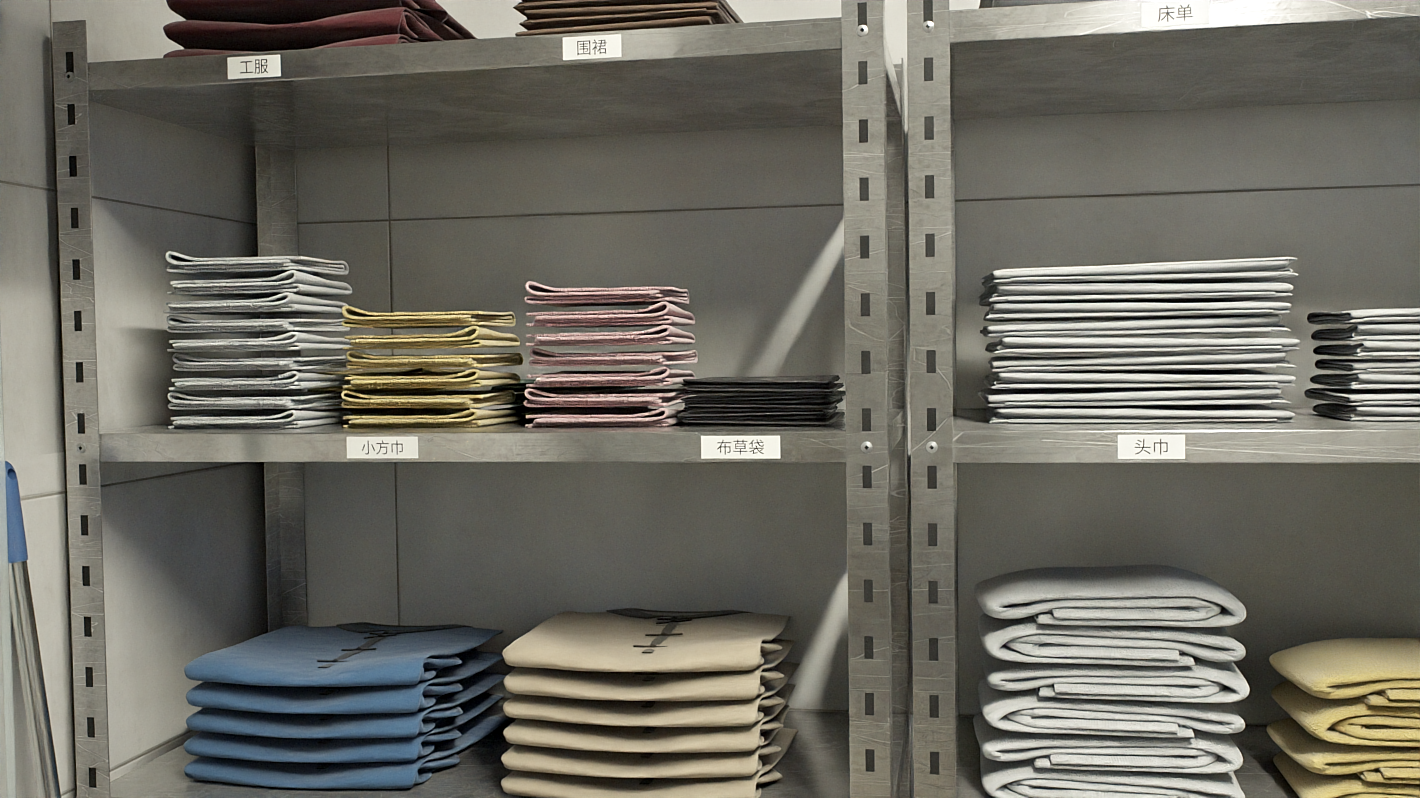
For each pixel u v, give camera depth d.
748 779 1.312
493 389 1.515
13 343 1.303
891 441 1.314
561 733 1.328
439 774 1.416
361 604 1.750
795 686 1.648
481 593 1.719
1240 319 1.232
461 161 1.701
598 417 1.319
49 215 1.356
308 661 1.439
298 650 1.507
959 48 1.199
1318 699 1.294
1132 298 1.251
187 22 1.366
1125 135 1.551
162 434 1.332
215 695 1.390
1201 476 1.550
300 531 1.759
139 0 1.506
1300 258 1.521
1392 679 1.242
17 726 1.305
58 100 1.336
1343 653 1.309
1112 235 1.558
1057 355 1.574
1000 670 1.319
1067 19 1.157
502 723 1.590
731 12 1.399
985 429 1.199
